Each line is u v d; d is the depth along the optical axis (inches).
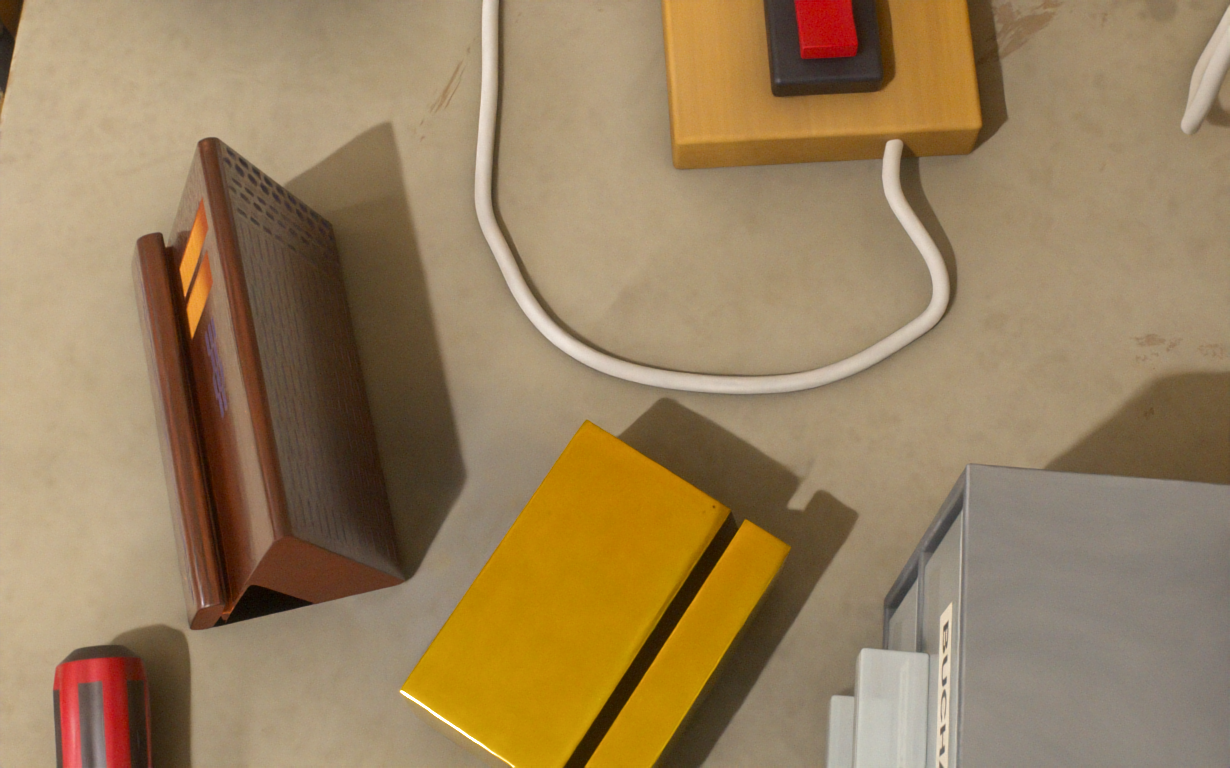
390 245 22.61
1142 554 16.06
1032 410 21.92
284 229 20.96
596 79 23.27
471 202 22.77
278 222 20.86
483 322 22.30
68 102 23.22
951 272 22.45
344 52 23.41
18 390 22.07
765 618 21.18
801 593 21.27
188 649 21.12
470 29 23.49
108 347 22.23
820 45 21.72
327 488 19.83
